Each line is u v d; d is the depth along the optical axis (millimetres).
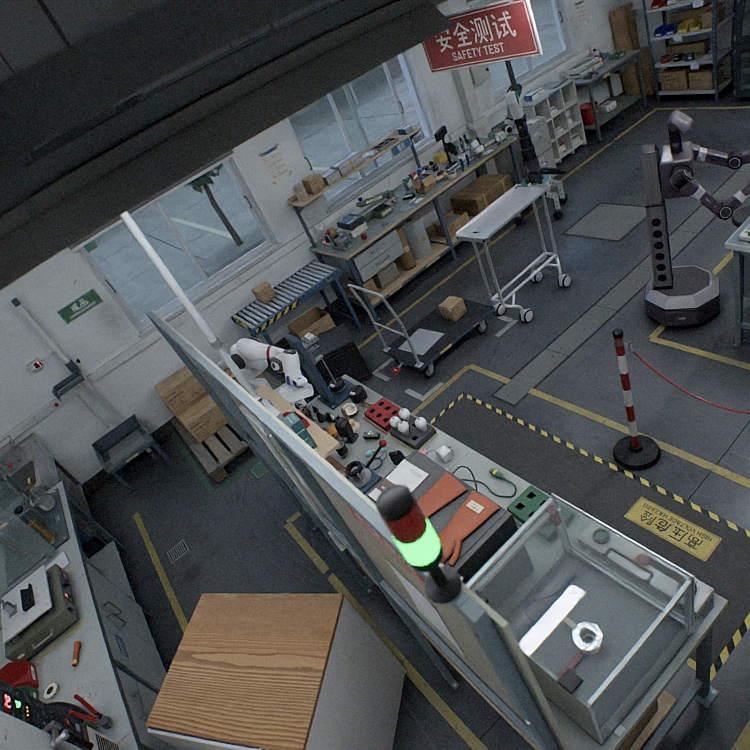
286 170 5249
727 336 3563
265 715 2009
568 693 1392
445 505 1962
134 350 4962
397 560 1386
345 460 2889
